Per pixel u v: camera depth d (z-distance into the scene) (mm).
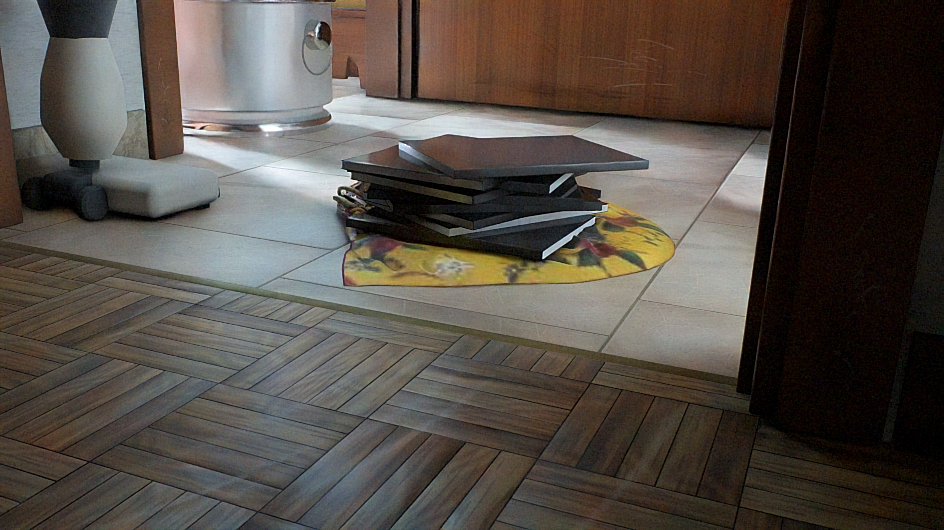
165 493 492
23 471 510
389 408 598
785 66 564
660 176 1368
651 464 538
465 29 2041
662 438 570
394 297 811
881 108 509
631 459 543
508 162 908
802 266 551
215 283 828
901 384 561
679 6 1844
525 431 573
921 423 553
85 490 492
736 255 972
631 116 2004
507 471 525
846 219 533
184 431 559
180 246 938
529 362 678
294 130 1609
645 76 1911
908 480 530
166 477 507
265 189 1201
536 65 1999
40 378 625
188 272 858
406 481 511
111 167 1076
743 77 1834
